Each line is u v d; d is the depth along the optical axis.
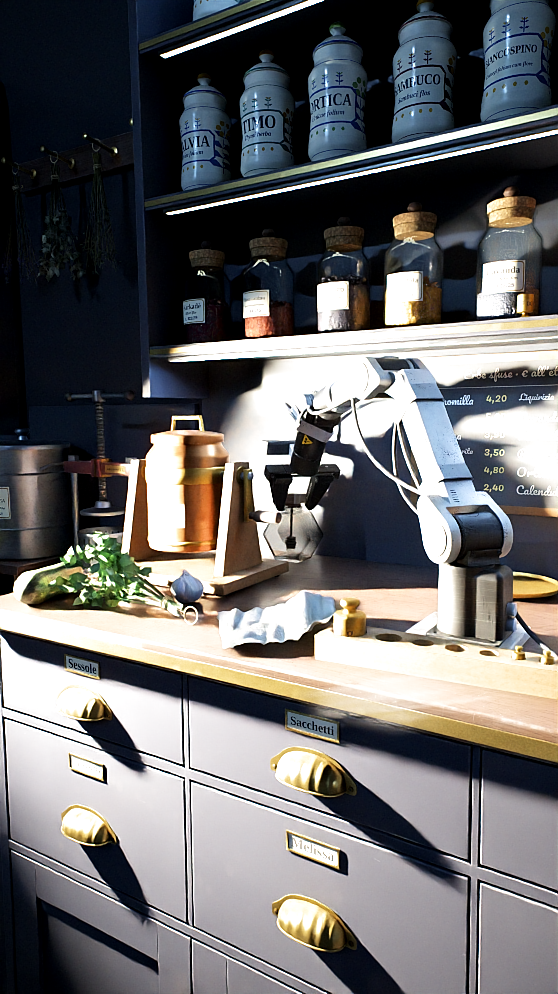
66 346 1.825
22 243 1.870
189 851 0.964
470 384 1.248
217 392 1.561
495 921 0.738
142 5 1.338
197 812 0.947
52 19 1.726
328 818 0.836
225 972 0.950
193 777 0.945
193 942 0.976
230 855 0.924
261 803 0.888
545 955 0.714
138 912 1.031
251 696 0.878
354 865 0.823
